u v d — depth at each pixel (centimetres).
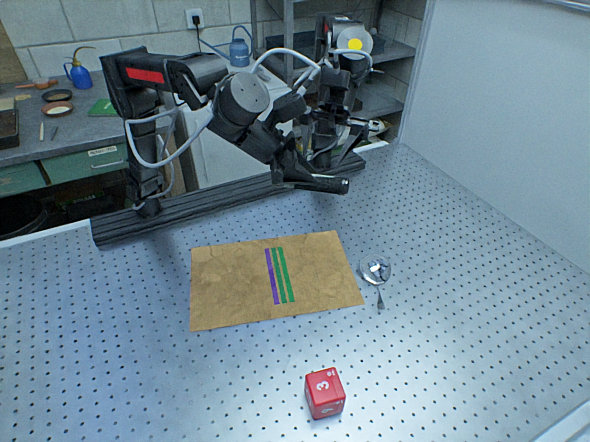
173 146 164.5
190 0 199.9
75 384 72.3
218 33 216.2
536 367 77.3
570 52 85.7
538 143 97.9
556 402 72.1
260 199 116.0
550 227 101.6
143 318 83.4
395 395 72.1
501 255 100.7
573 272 96.8
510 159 106.2
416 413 69.8
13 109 150.2
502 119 104.9
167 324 82.4
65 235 102.2
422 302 88.5
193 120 172.7
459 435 67.3
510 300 89.7
